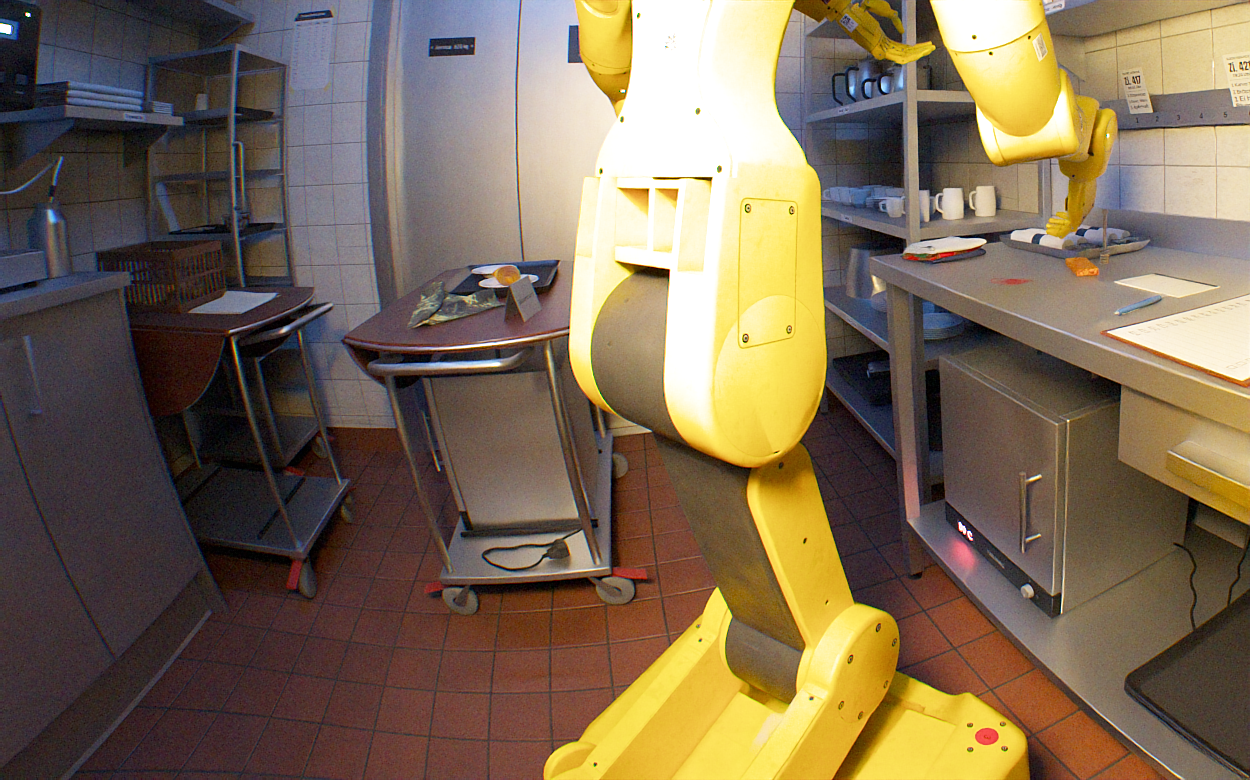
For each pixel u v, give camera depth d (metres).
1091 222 1.544
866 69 2.128
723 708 0.512
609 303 0.452
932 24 2.178
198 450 0.625
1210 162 1.236
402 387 0.986
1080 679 0.787
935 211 1.917
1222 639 0.812
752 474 0.469
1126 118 1.414
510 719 0.609
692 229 0.421
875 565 1.377
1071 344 0.723
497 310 1.079
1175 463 0.564
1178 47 1.295
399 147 1.588
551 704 0.701
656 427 0.422
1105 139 0.913
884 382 2.146
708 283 0.394
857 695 0.509
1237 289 0.904
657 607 1.105
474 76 1.749
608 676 0.838
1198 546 1.135
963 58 0.498
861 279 2.176
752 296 0.431
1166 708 0.676
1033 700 0.913
